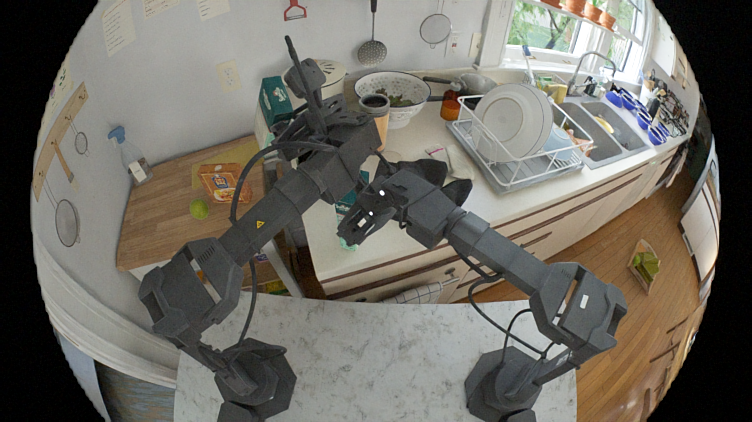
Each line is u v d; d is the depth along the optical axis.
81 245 0.473
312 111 0.401
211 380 0.536
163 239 0.694
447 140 0.916
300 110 0.493
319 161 0.350
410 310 0.684
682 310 1.196
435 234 0.340
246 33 0.721
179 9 0.549
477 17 0.908
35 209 0.212
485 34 0.952
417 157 0.859
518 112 0.730
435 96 0.996
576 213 1.080
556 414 0.477
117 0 0.350
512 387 0.469
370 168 0.826
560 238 1.296
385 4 0.793
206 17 0.617
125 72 0.594
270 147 0.301
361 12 0.796
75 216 0.454
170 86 0.733
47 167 0.290
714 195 0.940
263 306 0.676
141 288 0.240
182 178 0.846
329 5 0.744
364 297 0.879
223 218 0.749
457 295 1.310
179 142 0.910
